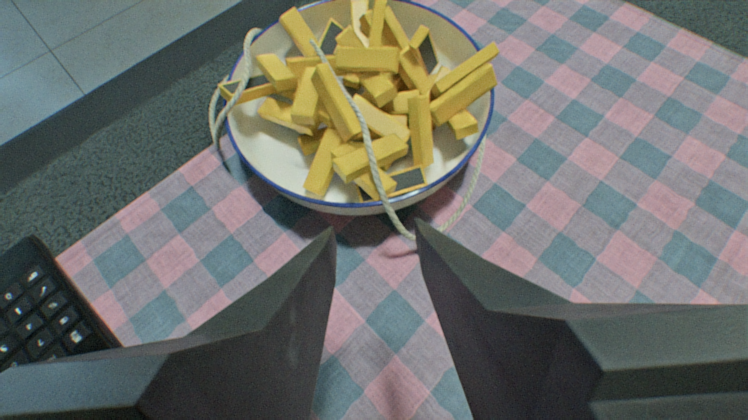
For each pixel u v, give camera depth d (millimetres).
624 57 293
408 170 211
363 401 190
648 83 279
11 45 1521
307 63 236
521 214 234
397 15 271
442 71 231
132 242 237
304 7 260
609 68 288
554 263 219
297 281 71
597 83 281
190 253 232
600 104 272
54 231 244
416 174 211
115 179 261
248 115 250
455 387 191
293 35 253
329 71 197
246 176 256
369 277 220
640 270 214
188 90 298
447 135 248
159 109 290
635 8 319
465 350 69
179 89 299
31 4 1646
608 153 252
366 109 215
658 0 324
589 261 218
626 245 222
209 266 227
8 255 224
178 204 248
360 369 197
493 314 50
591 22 313
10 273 219
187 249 233
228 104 208
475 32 314
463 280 63
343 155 189
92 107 1335
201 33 1497
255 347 52
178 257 231
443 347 200
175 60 1430
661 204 233
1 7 1645
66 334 200
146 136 278
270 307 62
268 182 194
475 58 210
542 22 316
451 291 71
